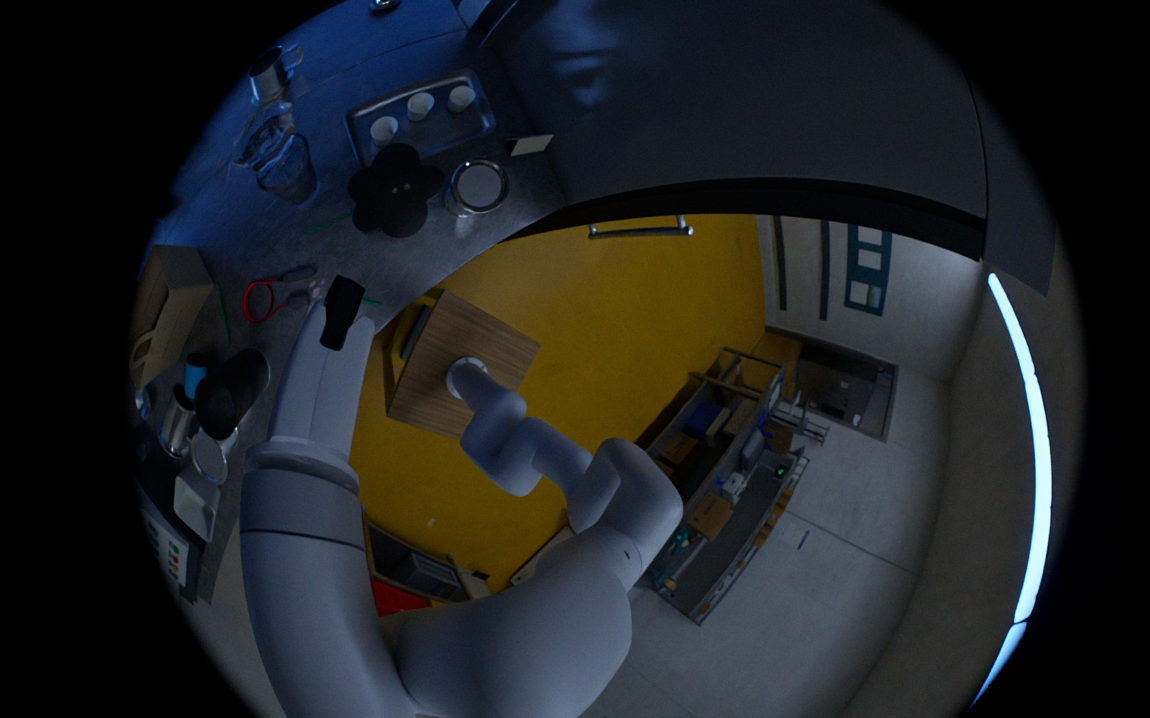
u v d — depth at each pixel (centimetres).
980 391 125.4
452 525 177.5
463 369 73.1
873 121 14.6
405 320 113.1
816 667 124.7
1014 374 64.6
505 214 56.6
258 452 6.6
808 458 258.5
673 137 37.4
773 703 116.7
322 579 6.2
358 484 11.8
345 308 12.7
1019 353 53.8
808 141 23.9
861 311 289.3
